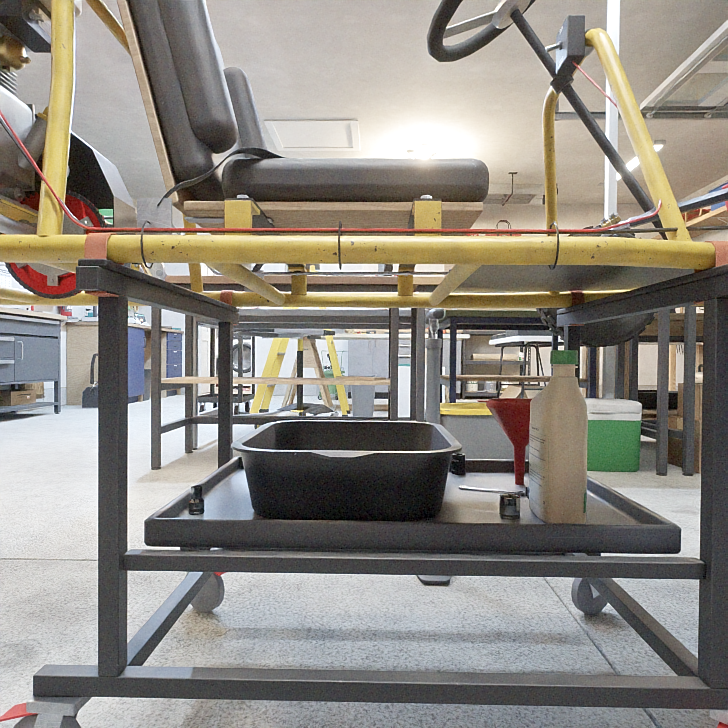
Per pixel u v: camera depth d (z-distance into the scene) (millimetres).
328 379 2719
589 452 2575
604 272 861
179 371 7543
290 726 774
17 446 3165
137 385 6223
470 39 978
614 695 628
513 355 7222
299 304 1131
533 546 660
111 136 5377
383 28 3587
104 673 639
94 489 2151
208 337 8204
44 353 4774
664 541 657
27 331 4539
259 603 1161
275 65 4051
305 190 687
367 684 633
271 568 644
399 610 1134
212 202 692
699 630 646
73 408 5532
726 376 620
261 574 1317
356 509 739
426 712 807
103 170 944
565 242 600
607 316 912
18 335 4459
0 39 816
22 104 887
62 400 5834
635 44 3746
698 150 5614
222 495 881
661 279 930
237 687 636
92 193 1023
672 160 5899
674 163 5988
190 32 690
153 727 769
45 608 1130
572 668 925
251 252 607
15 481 2278
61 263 678
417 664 934
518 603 1171
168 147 707
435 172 681
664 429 2491
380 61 3985
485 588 1247
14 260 622
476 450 2566
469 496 887
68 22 669
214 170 666
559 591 1234
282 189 686
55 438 3487
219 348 1114
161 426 2584
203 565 645
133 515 1801
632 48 3794
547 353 7587
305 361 5457
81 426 4101
